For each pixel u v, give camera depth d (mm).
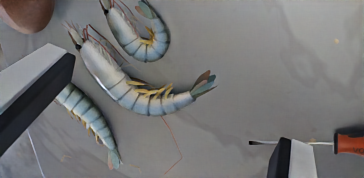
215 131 421
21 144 1698
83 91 444
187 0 378
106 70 404
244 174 432
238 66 389
